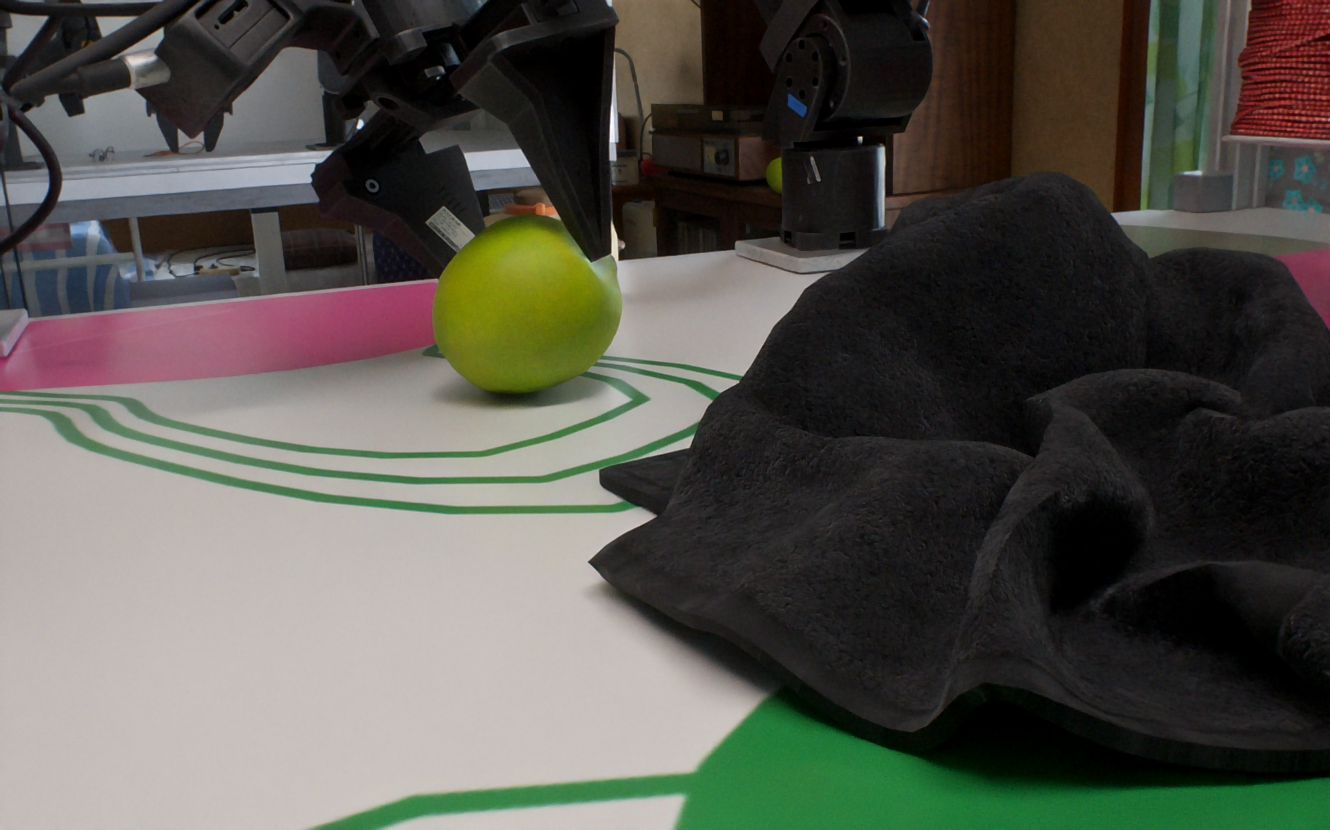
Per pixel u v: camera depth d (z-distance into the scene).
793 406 0.315
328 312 0.664
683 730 0.230
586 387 0.482
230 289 2.607
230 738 0.235
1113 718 0.206
